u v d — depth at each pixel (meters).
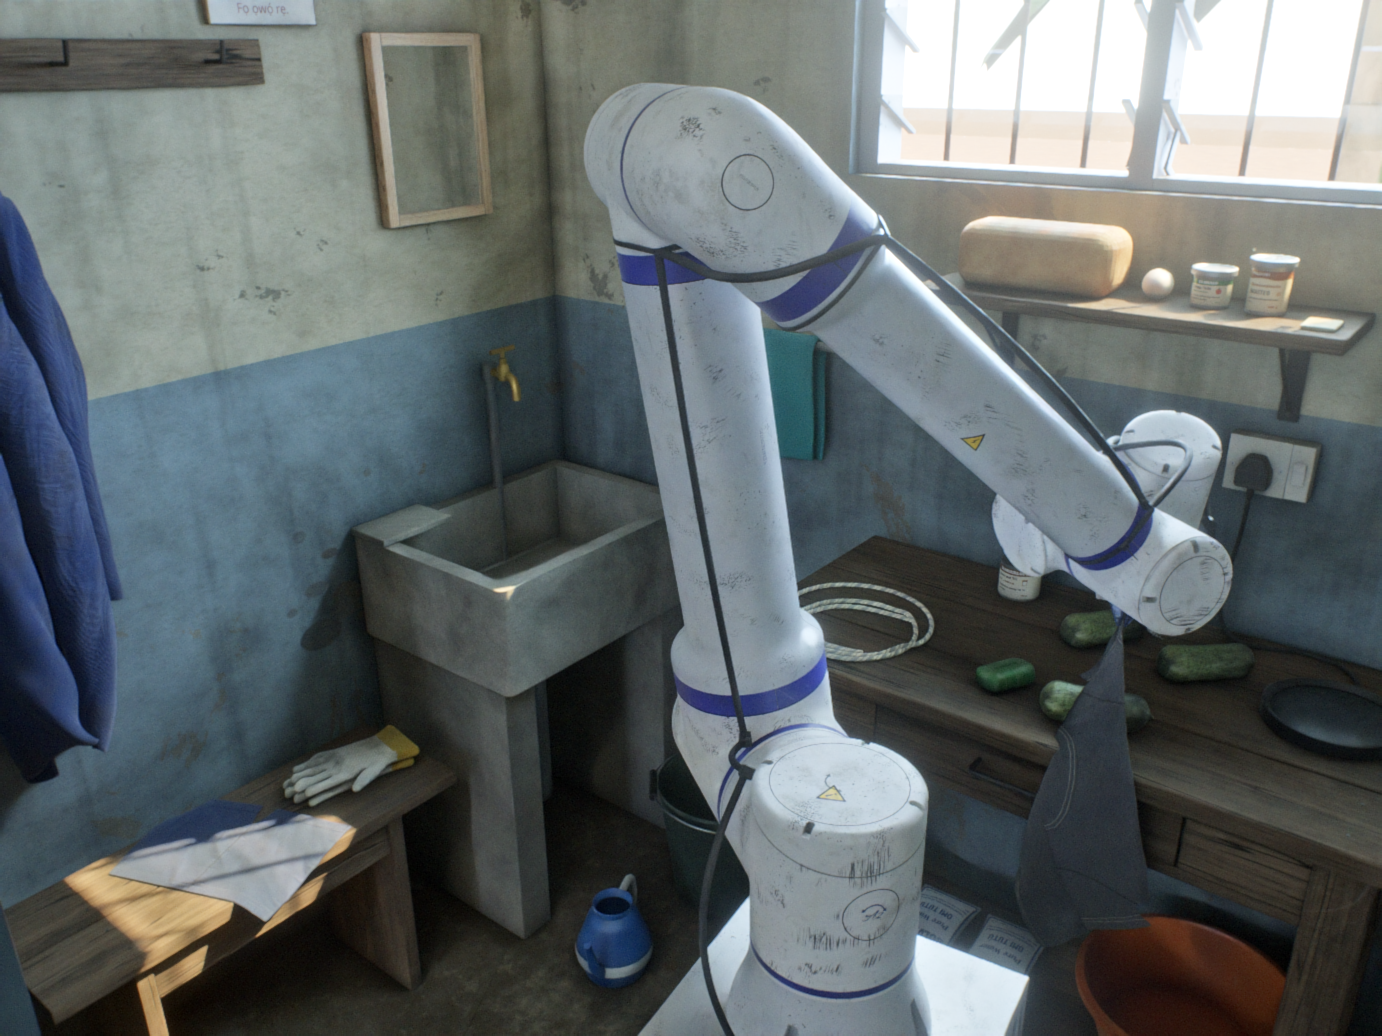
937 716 1.634
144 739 2.040
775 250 0.829
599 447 2.650
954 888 2.196
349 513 2.278
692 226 0.826
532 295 2.531
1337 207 1.591
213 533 2.054
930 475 2.124
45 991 1.683
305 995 2.251
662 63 2.216
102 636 1.737
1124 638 1.787
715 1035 1.123
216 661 2.120
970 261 1.782
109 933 1.793
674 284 0.960
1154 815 1.517
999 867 2.303
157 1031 1.811
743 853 1.067
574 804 2.815
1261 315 1.583
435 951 2.358
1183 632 1.069
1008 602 1.939
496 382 2.506
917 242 1.999
